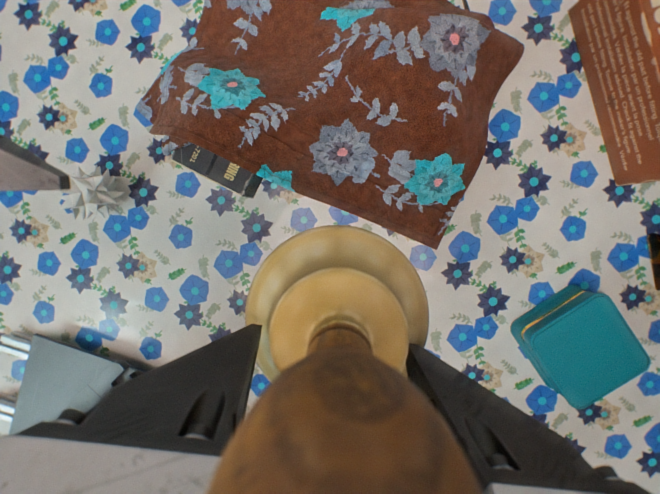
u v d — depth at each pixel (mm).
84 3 430
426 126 368
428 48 356
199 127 362
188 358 106
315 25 402
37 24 435
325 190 420
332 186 420
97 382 419
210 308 444
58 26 433
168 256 443
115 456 68
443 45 355
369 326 104
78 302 453
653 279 415
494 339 429
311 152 395
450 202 414
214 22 413
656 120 337
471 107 377
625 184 396
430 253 427
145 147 437
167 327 449
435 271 428
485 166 418
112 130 438
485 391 113
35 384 434
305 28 405
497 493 73
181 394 89
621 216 413
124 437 73
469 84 372
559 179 414
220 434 78
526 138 413
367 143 400
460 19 348
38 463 65
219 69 386
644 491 81
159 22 427
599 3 359
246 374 102
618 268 416
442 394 108
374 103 377
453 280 427
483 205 420
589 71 397
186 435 77
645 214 411
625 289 417
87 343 455
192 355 107
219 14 411
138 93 433
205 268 442
